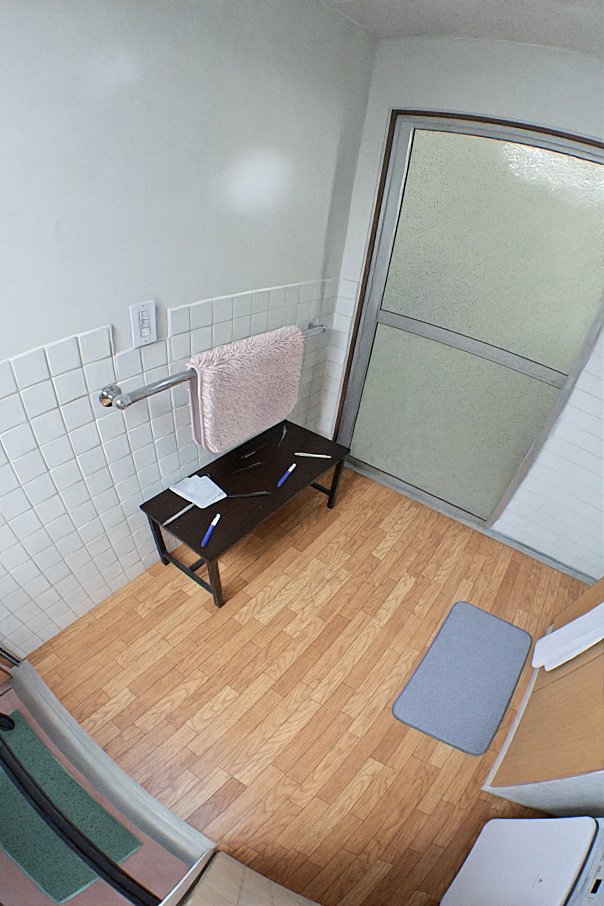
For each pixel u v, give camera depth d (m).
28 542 0.836
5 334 0.586
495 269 1.134
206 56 0.494
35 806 0.447
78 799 0.606
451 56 0.695
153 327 0.882
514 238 1.035
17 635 0.888
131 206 0.655
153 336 0.896
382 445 1.832
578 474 1.341
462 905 0.364
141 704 0.919
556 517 1.487
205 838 0.602
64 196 0.523
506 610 1.340
